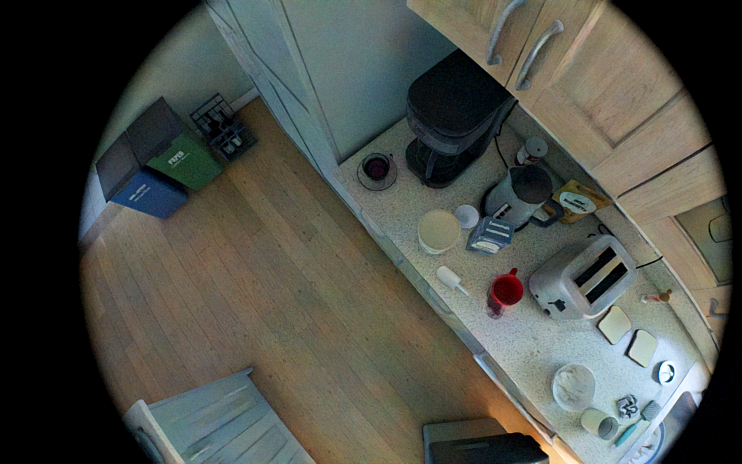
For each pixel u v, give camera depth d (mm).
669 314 926
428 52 829
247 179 1954
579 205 859
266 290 1820
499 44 478
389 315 1806
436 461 1104
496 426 1563
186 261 1842
